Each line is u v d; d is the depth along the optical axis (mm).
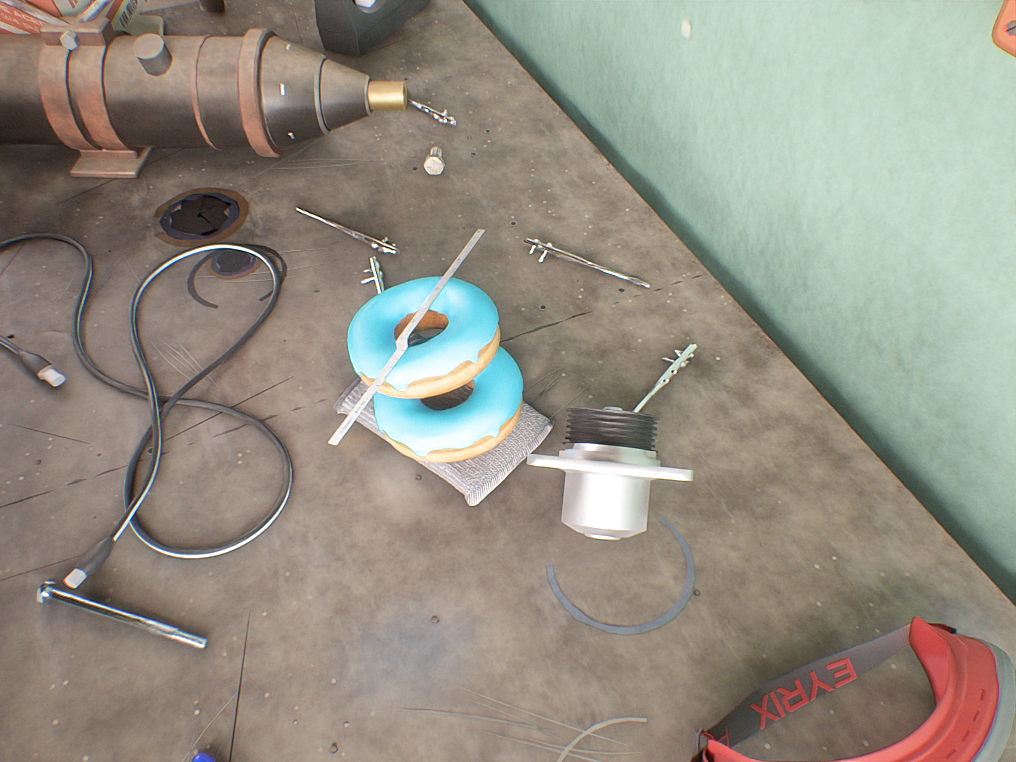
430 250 715
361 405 493
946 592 507
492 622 497
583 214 745
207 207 755
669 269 696
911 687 470
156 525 542
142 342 648
